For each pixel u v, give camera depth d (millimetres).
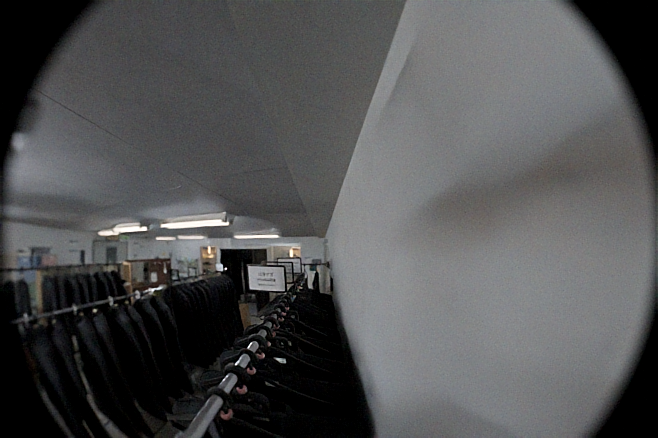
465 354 60
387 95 160
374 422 168
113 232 1262
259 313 3708
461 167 77
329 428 151
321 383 282
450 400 54
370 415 197
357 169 398
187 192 662
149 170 343
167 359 545
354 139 360
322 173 570
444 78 62
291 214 1571
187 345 936
